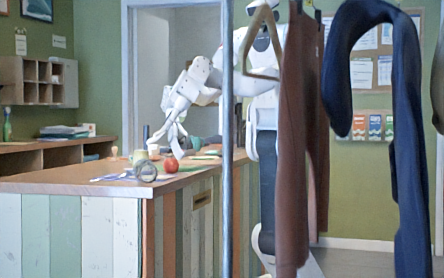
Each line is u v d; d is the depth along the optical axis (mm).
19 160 5053
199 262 2935
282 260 1182
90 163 3231
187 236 2762
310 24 1374
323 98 1288
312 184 1500
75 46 6316
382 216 5589
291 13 1254
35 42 5670
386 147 5549
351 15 1287
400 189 1191
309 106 1460
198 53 9053
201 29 9023
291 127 1217
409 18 1253
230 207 1487
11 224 2454
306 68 1426
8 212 2455
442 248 5469
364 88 5563
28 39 5567
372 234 5620
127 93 6176
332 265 5086
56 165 5699
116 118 6237
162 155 3593
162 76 7058
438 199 5443
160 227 2446
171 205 2559
